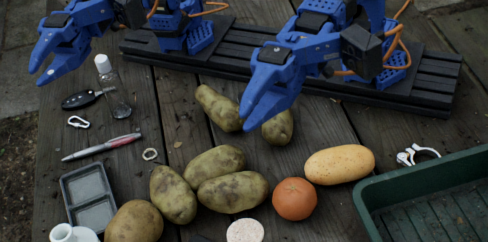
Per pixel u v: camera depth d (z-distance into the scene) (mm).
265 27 1105
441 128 920
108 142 988
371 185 800
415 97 923
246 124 602
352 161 842
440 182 826
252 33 1098
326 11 680
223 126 953
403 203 830
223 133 982
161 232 834
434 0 2469
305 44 607
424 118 940
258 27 1109
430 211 814
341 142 930
